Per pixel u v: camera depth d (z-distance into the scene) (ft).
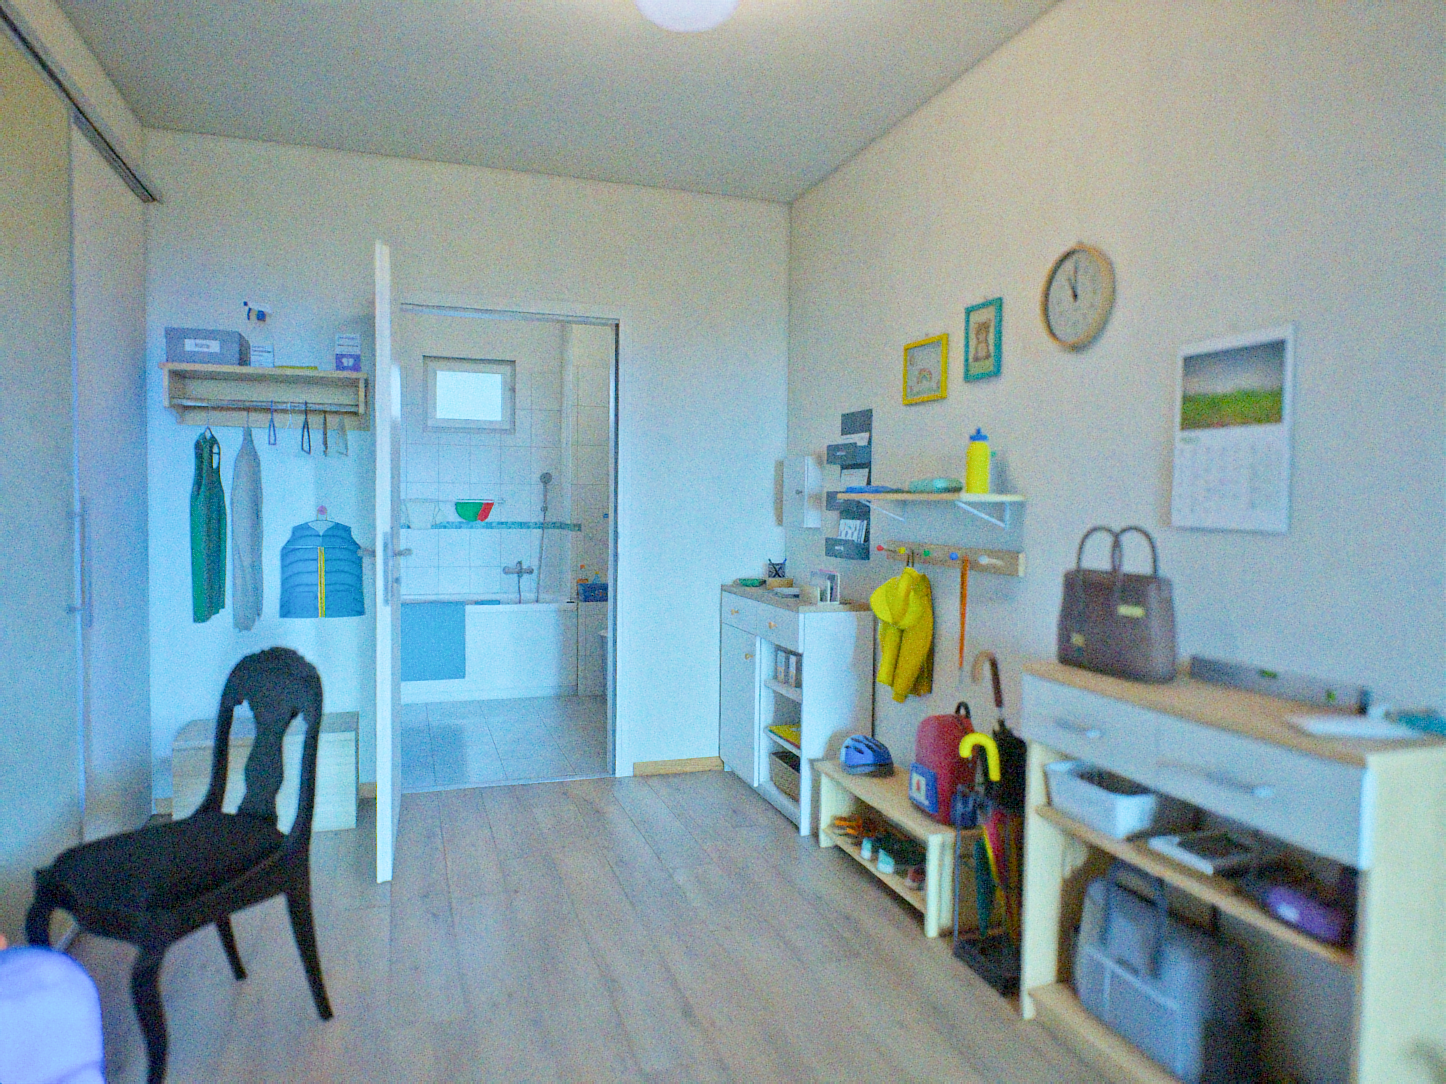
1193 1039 6.298
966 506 9.242
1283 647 6.445
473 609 18.969
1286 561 6.422
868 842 10.329
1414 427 5.611
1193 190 7.167
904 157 11.257
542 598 21.359
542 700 19.289
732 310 14.320
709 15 7.576
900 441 11.359
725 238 14.234
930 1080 6.803
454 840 11.402
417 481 20.873
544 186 13.374
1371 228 5.857
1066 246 8.530
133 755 11.343
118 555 10.752
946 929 9.087
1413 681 5.619
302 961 7.322
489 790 13.355
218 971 8.215
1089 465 8.252
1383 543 5.789
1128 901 7.020
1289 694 6.191
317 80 10.424
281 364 12.432
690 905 9.673
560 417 21.784
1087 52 8.266
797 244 14.279
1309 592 6.260
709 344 14.232
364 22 9.128
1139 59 7.687
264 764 7.593
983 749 8.381
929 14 8.839
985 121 9.703
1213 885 5.986
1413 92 5.613
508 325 21.351
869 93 10.572
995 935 8.796
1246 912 5.662
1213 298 6.993
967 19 8.922
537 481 21.684
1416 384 5.599
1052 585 8.722
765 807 12.773
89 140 9.769
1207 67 7.041
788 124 11.477
